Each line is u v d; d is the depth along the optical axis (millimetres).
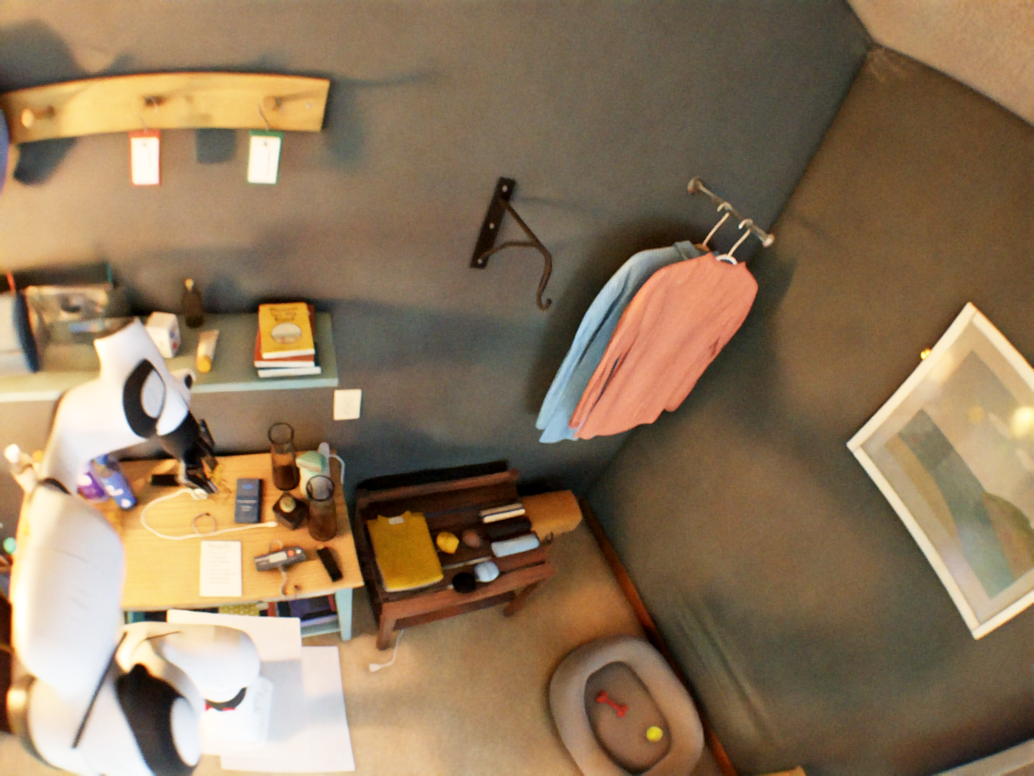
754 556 1392
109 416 370
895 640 887
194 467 599
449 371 1190
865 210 1009
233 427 987
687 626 1647
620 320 1011
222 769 830
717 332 1210
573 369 1193
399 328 1013
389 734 1190
